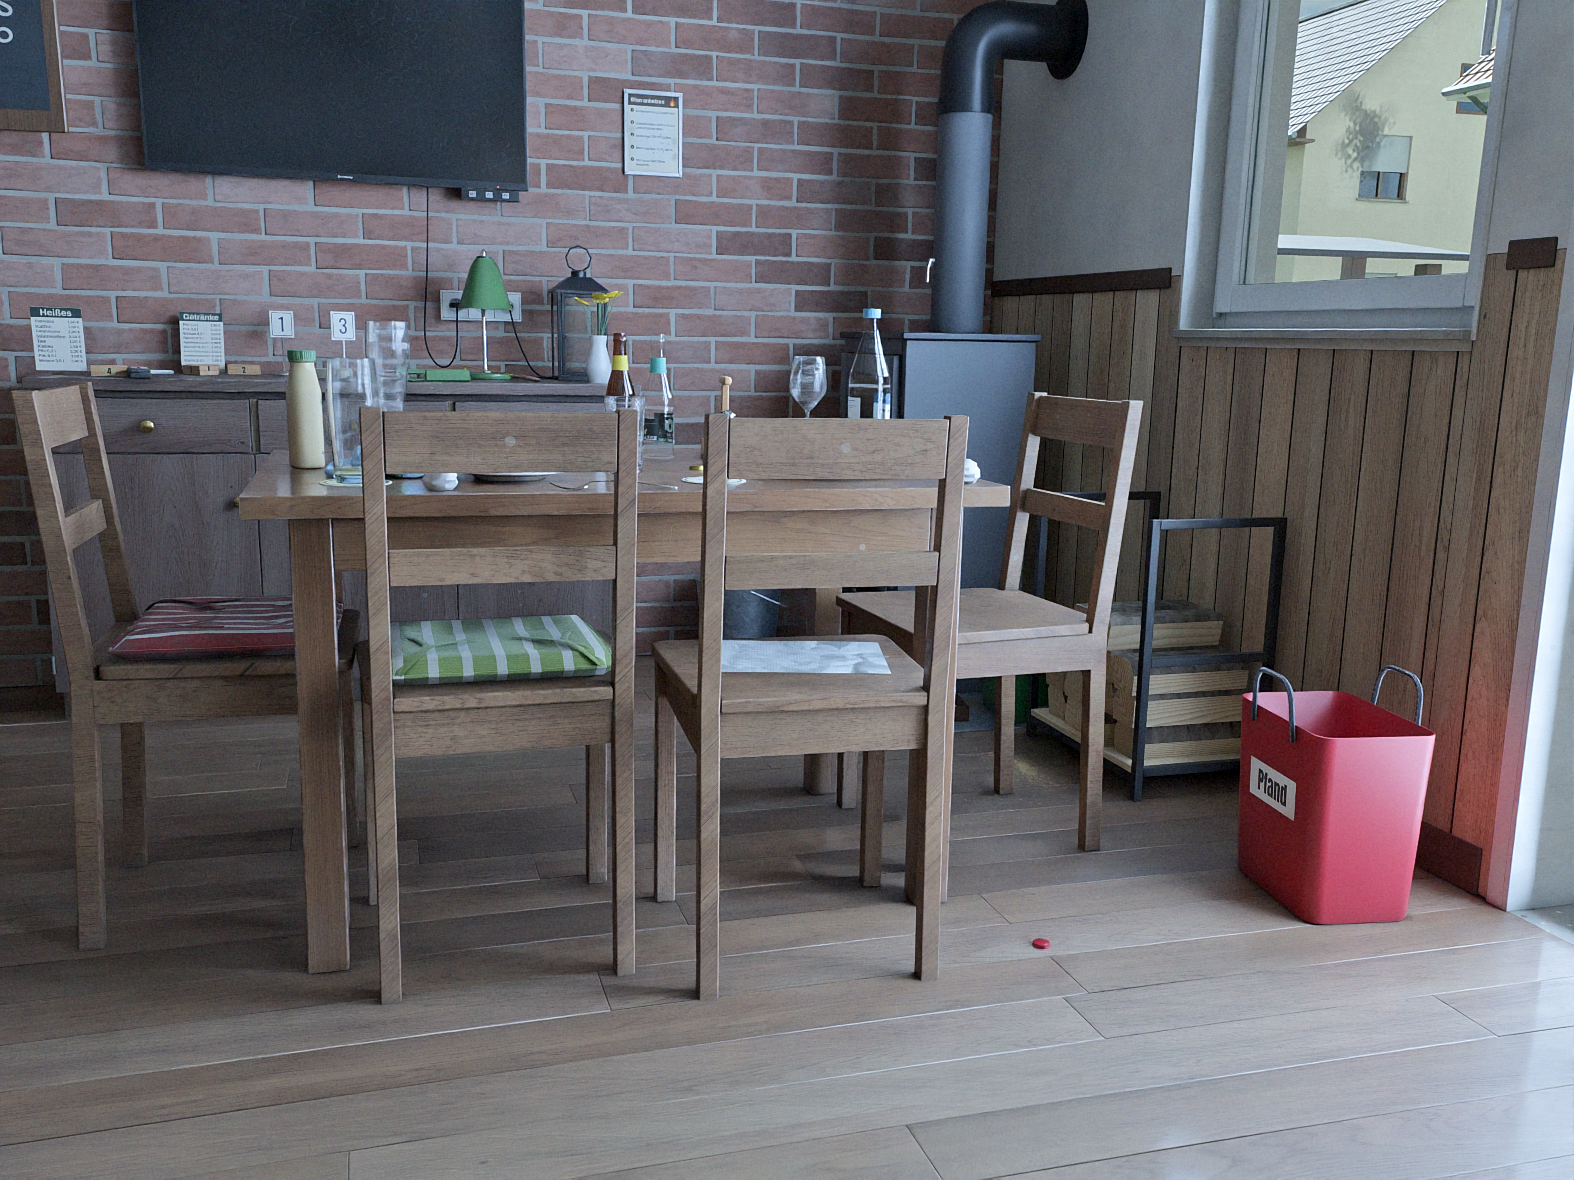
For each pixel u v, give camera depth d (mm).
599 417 1948
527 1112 1773
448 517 2069
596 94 3926
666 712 2361
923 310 4331
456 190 3863
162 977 2123
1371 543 2771
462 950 2227
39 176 3568
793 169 4131
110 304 3668
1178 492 3418
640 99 3956
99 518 2376
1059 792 3057
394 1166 1657
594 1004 2055
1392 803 2359
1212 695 3079
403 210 3835
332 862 2113
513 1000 2063
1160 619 3131
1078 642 2610
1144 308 3540
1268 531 3083
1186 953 2270
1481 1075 1921
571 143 3931
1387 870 2387
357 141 3700
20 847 2633
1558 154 2322
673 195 4043
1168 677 3032
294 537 2009
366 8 3649
